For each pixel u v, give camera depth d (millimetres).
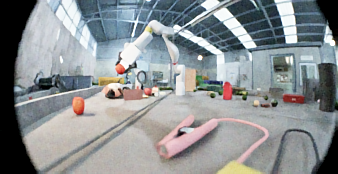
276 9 2421
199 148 182
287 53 2162
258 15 3616
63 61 2018
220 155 152
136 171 109
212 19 5629
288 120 222
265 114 347
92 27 4254
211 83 5065
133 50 535
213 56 11289
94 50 6174
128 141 190
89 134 172
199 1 4340
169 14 5634
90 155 108
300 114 228
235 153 149
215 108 524
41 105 120
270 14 3004
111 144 164
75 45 2786
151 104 536
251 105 555
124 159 130
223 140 205
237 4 3630
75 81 1639
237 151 153
